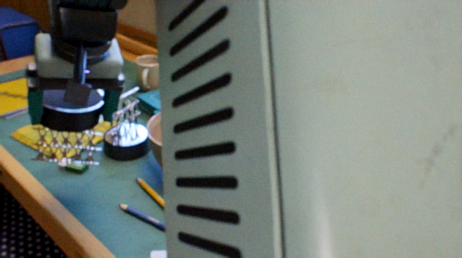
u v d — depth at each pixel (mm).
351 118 65
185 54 99
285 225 67
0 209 1049
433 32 78
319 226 64
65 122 548
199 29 92
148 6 1234
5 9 1529
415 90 73
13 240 958
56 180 754
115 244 622
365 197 65
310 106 66
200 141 92
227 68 81
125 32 1370
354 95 66
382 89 69
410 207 69
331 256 63
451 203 75
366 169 65
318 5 67
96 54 453
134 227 654
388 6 72
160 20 115
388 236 66
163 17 113
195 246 94
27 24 1400
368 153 66
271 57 70
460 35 82
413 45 74
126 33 1367
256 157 72
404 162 70
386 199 67
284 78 68
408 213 69
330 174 64
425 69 75
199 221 93
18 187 766
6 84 1086
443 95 77
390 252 66
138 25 1308
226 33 81
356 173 65
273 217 68
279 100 69
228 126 81
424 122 73
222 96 83
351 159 65
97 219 668
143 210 690
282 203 68
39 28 1428
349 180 64
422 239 70
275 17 70
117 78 508
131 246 619
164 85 113
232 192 79
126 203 704
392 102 70
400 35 73
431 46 77
